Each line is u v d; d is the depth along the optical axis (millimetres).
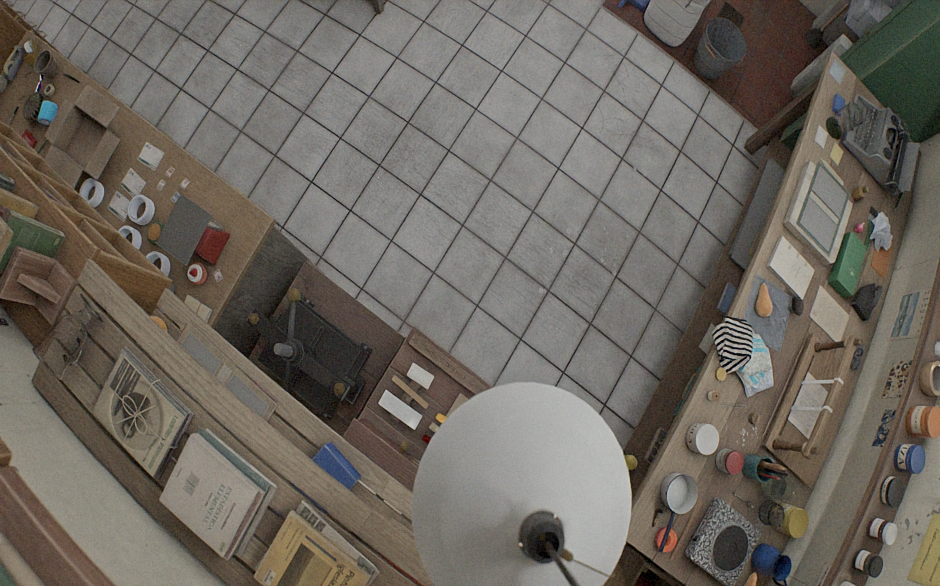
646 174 2728
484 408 591
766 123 2508
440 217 2713
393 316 2681
